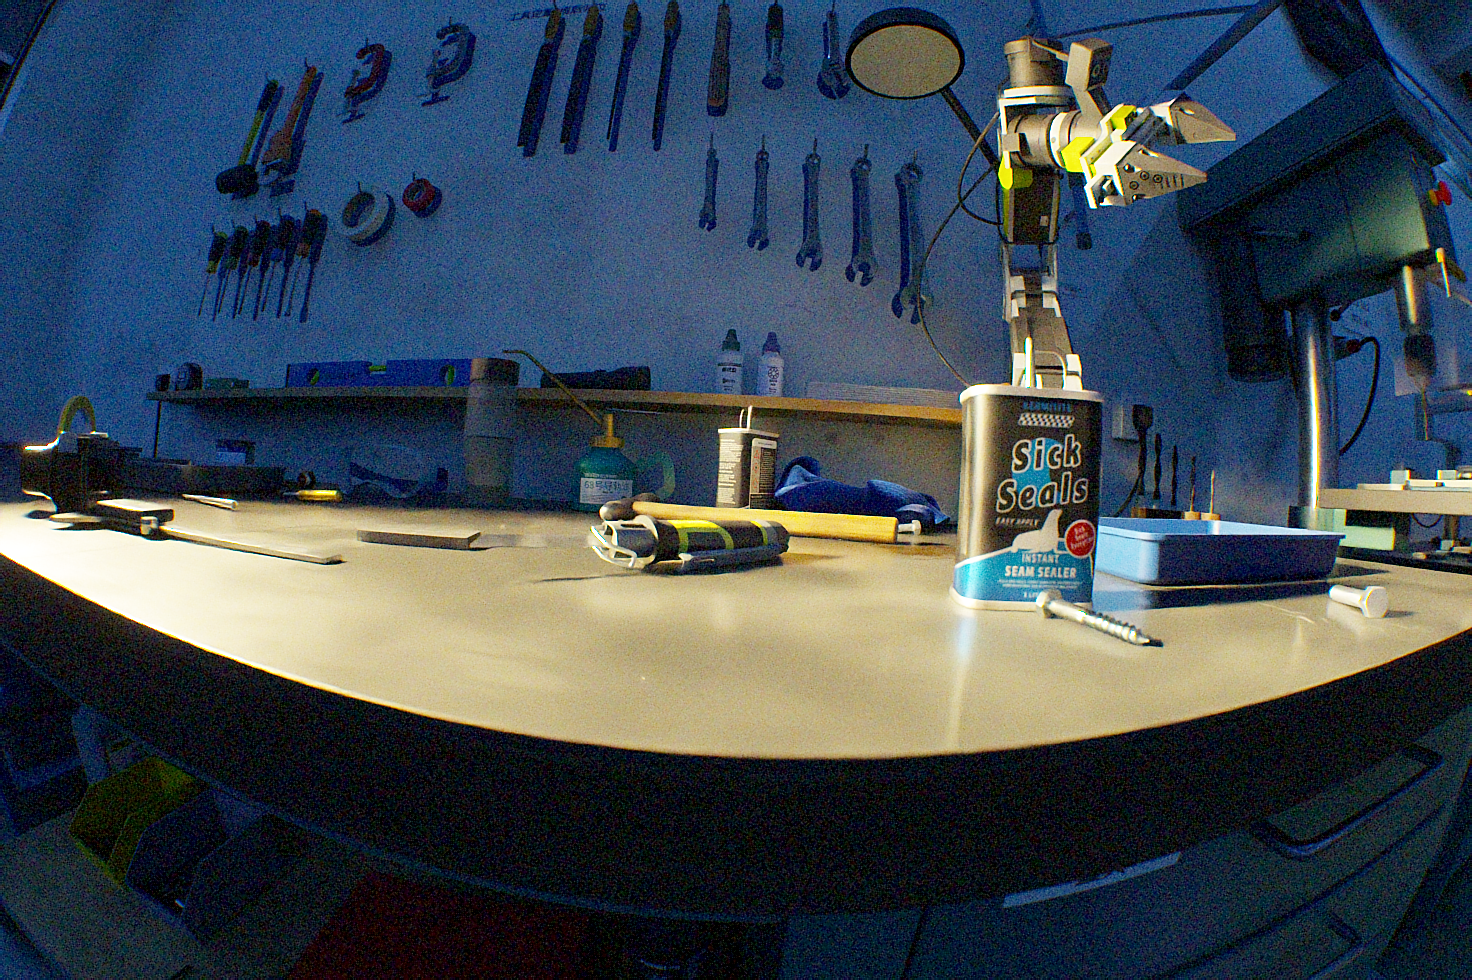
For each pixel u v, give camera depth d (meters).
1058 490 0.230
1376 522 0.456
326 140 0.855
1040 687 0.138
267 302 0.852
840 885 0.104
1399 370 0.833
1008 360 0.852
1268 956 0.142
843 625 0.211
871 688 0.144
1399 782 0.142
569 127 0.807
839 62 0.798
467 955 0.466
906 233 0.836
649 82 0.845
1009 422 0.236
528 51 0.850
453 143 0.849
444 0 0.876
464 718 0.107
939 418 0.723
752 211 0.840
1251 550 0.267
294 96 0.859
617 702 0.127
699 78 0.844
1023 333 0.593
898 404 0.775
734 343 0.770
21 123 0.556
